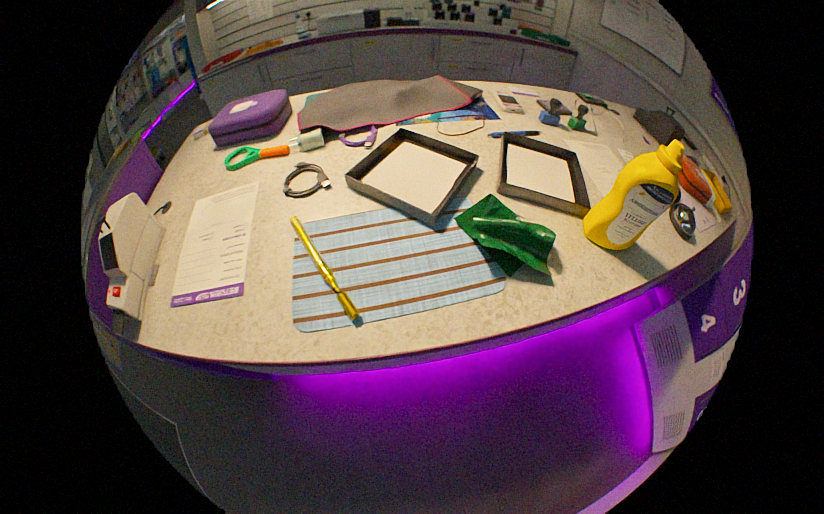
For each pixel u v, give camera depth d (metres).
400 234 0.308
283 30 1.316
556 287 0.269
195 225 0.310
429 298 0.261
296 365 0.233
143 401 0.573
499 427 0.846
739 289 0.253
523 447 0.779
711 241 0.317
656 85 0.802
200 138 0.472
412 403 0.918
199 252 0.283
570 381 0.941
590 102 0.610
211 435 0.678
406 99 0.485
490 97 0.553
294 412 0.854
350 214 0.324
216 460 0.586
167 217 0.321
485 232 0.302
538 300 0.261
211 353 0.207
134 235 0.217
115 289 0.169
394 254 0.291
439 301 0.259
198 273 0.263
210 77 1.113
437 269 0.281
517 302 0.260
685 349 0.578
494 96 0.537
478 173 0.379
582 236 0.314
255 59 1.154
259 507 0.462
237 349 0.216
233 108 0.425
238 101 0.447
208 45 1.059
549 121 0.483
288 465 0.693
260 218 0.320
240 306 0.245
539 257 0.289
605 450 0.677
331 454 0.760
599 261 0.290
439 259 0.288
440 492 0.672
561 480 0.633
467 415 0.886
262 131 0.426
